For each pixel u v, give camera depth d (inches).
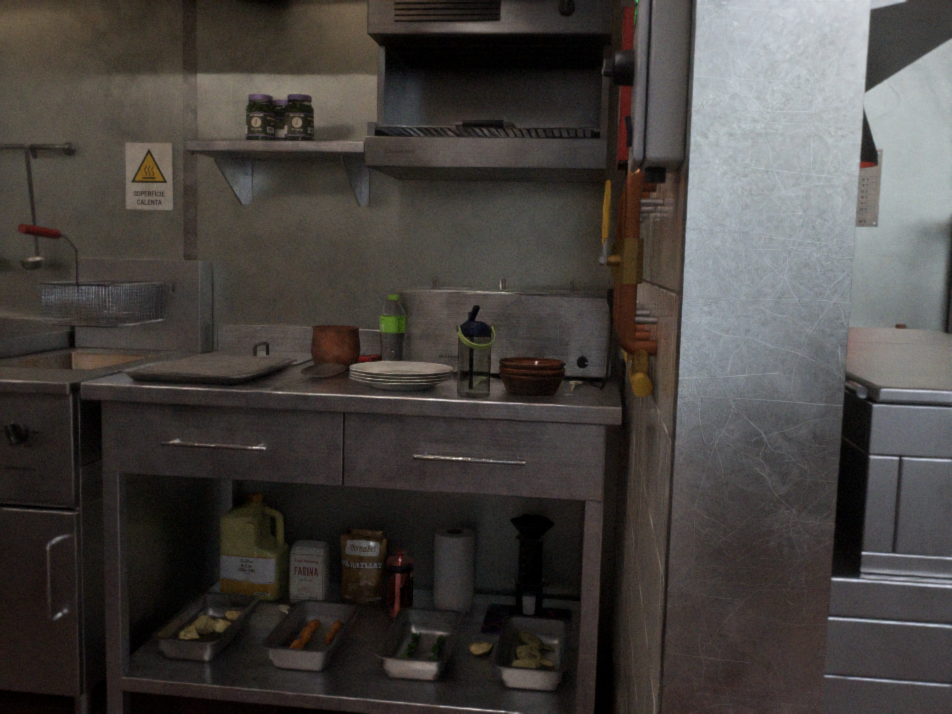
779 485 35.12
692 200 34.48
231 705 97.57
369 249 108.83
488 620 101.83
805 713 35.88
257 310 111.36
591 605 79.52
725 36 33.74
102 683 101.65
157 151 110.79
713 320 34.82
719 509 35.51
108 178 112.14
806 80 33.53
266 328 110.66
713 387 35.07
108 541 84.81
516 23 88.59
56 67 111.53
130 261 108.97
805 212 34.00
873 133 100.26
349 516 112.50
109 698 86.44
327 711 96.88
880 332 65.73
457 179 104.41
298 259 110.05
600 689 103.56
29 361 97.14
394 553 112.23
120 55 110.34
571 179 100.48
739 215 34.31
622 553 84.71
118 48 110.28
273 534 114.02
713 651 36.10
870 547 35.95
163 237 111.97
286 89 108.19
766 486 35.19
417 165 91.21
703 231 34.54
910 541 35.73
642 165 39.73
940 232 100.39
